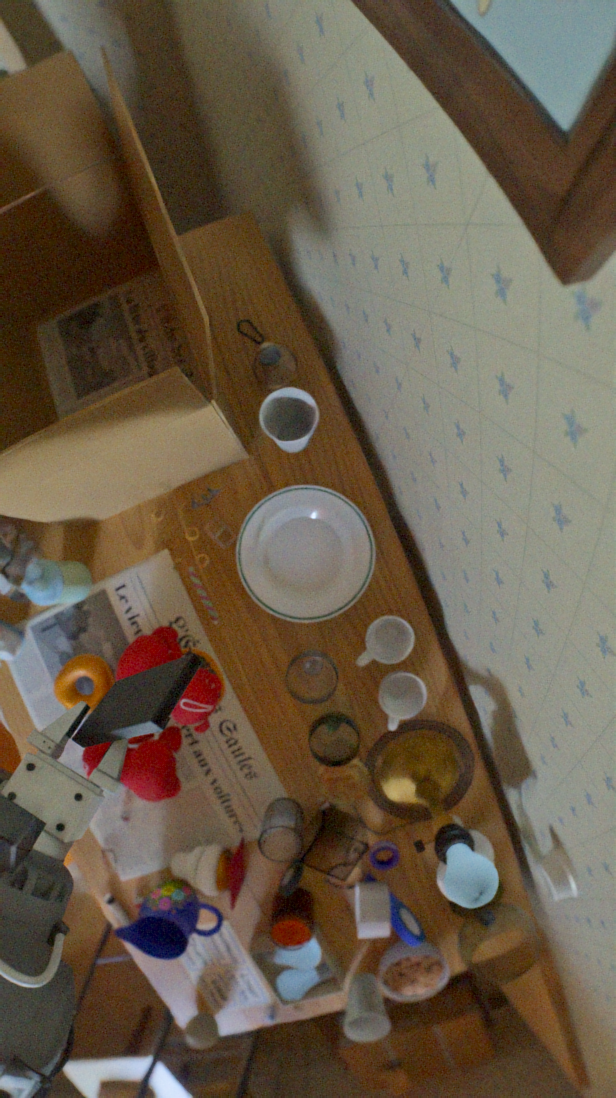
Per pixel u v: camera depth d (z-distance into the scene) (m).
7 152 0.409
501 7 0.108
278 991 0.649
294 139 0.402
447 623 0.703
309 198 0.458
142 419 0.407
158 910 0.598
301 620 0.670
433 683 0.711
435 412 0.405
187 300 0.370
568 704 0.351
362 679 0.711
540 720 0.432
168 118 0.959
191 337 0.452
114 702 0.359
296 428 0.714
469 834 0.481
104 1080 0.749
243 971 0.695
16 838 0.202
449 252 0.253
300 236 0.576
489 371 0.279
